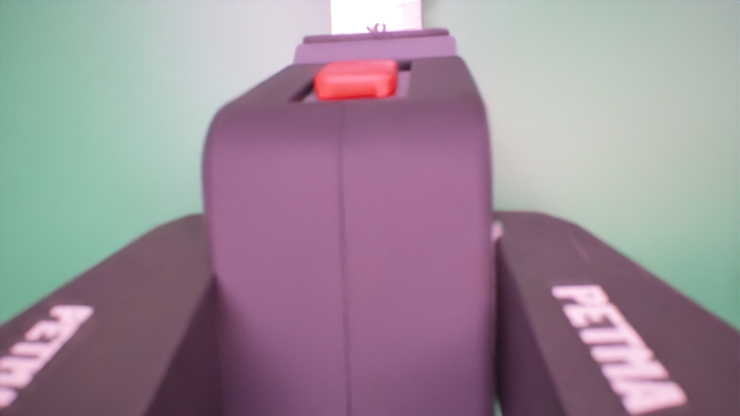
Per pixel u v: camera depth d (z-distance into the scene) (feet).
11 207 0.581
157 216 0.565
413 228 0.261
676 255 0.514
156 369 0.211
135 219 0.568
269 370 0.277
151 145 0.557
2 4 0.557
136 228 0.569
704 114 0.498
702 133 0.500
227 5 0.533
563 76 0.507
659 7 0.492
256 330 0.276
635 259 0.519
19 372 0.211
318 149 0.265
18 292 0.591
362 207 0.263
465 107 0.268
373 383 0.272
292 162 0.265
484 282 0.262
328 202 0.264
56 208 0.576
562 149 0.515
